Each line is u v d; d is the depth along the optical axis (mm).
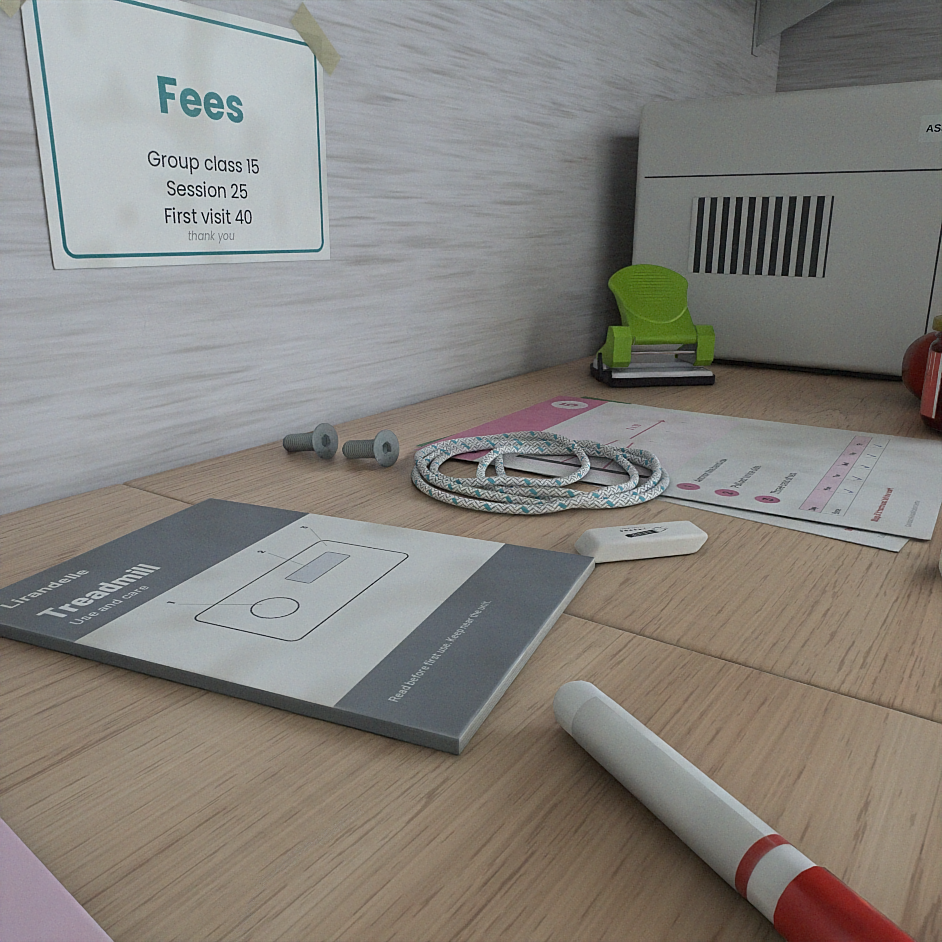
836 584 358
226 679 271
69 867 200
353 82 611
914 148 749
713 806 197
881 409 690
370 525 408
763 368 880
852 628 319
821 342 832
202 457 557
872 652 301
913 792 228
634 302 789
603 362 801
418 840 209
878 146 765
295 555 371
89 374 482
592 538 382
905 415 669
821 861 203
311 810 220
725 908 189
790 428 618
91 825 214
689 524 397
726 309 877
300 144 579
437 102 691
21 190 435
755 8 1237
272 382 595
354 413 671
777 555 388
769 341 860
